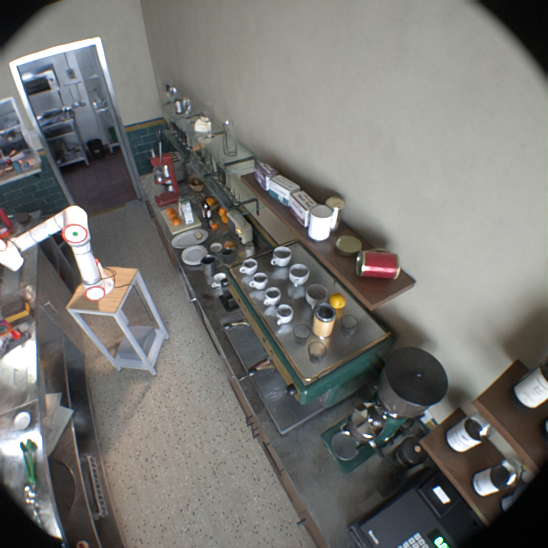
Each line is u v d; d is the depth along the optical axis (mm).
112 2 2609
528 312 655
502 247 668
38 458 1172
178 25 2023
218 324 1689
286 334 1129
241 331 1538
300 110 1181
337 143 1065
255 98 1462
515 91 512
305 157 1275
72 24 2559
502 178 612
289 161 1402
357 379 1205
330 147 1107
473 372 868
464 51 568
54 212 3693
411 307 1030
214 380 2376
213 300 1813
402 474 1137
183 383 2360
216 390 2317
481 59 544
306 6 915
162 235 2976
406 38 675
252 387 1430
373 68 802
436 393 832
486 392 654
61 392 1834
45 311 1956
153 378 2390
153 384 2354
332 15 841
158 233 3728
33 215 2535
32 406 1344
